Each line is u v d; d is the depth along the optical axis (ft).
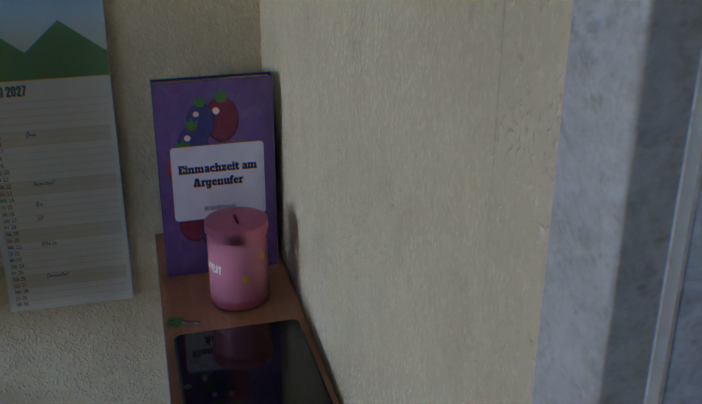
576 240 1.232
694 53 1.046
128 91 4.323
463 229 1.753
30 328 4.692
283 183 4.063
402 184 2.148
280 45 3.790
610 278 1.152
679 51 1.040
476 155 1.647
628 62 1.060
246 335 3.515
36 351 4.752
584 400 1.252
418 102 1.965
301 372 3.262
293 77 3.540
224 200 4.016
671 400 1.201
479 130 1.621
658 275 1.163
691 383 1.197
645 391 1.237
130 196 4.533
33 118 4.240
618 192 1.110
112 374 4.910
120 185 4.467
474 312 1.734
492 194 1.587
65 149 4.333
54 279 4.584
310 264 3.543
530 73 1.388
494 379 1.660
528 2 1.372
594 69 1.141
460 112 1.710
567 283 1.271
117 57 4.248
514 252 1.513
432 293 1.990
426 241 1.999
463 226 1.751
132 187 4.517
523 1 1.389
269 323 3.600
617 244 1.131
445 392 1.962
